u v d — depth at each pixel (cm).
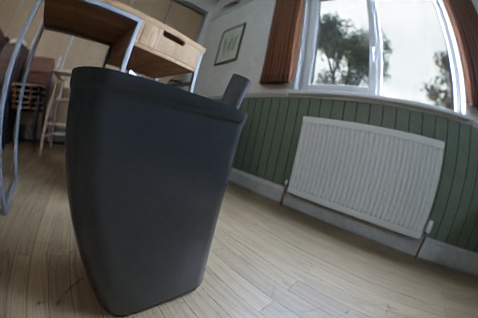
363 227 102.8
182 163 31.4
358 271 63.1
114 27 68.0
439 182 69.2
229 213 109.3
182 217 34.4
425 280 47.8
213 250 67.9
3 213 26.8
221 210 111.3
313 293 49.9
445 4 37.1
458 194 57.7
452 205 60.3
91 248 21.6
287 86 154.1
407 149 80.8
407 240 79.6
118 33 75.6
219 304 41.3
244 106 189.2
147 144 25.4
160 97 24.5
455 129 60.3
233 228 90.9
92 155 19.5
